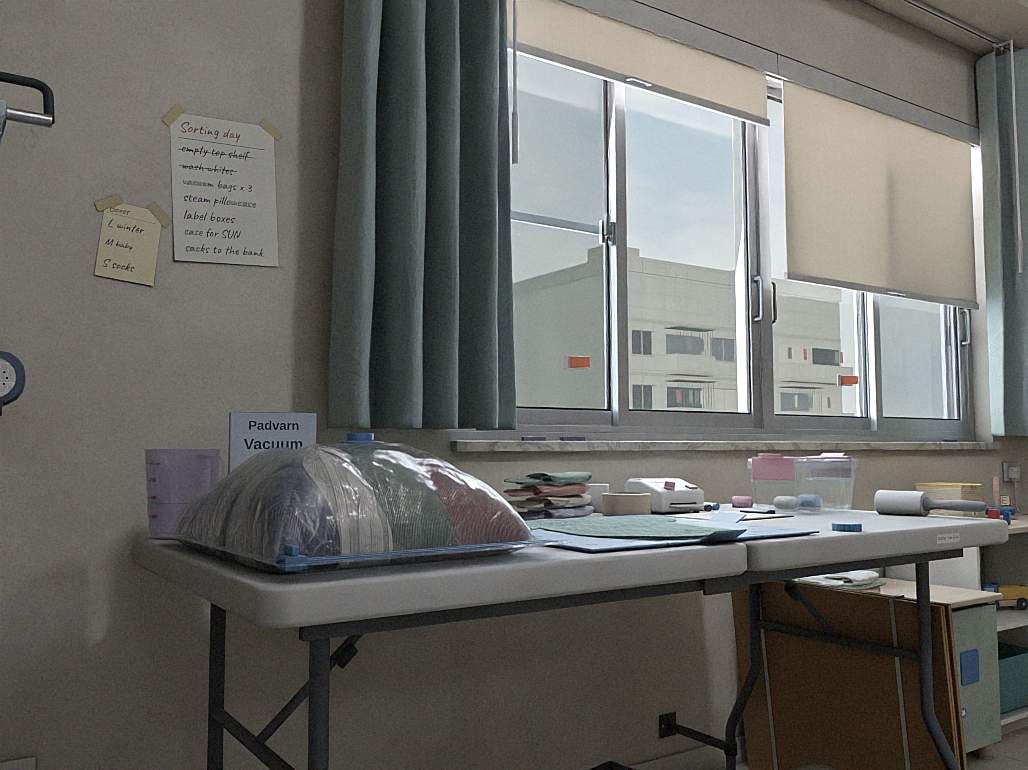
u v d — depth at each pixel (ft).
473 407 6.396
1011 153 11.014
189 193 5.791
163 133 5.725
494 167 6.359
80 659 5.276
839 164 9.817
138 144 5.635
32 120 4.061
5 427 5.131
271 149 6.119
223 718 4.521
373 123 5.941
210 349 5.810
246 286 5.968
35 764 5.095
